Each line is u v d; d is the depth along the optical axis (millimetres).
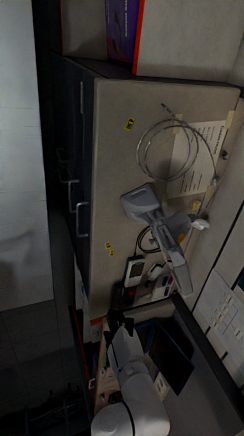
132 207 573
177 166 613
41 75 1154
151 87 473
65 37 765
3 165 560
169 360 1063
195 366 1021
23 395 3076
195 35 541
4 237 674
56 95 1061
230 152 652
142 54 524
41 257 767
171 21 508
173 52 545
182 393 1161
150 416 460
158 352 1132
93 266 722
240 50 591
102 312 892
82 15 748
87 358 1898
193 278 901
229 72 624
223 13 535
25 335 2336
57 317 2354
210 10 522
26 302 866
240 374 731
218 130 594
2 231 661
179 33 527
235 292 708
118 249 718
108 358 651
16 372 2681
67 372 3149
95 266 725
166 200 670
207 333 862
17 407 3219
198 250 851
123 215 645
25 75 475
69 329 2559
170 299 1075
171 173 620
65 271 2013
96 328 1813
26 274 786
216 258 767
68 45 780
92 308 852
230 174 670
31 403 3307
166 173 614
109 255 718
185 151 595
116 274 787
